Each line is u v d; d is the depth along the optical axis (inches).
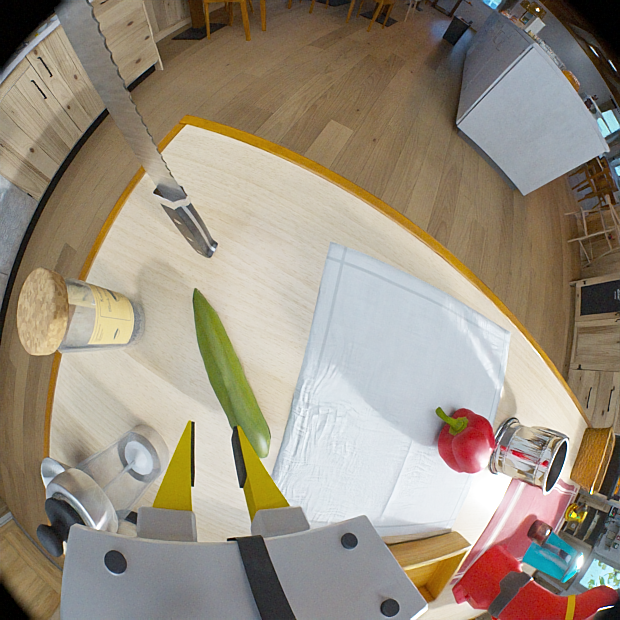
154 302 8.56
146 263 8.53
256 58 40.61
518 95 26.22
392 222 10.78
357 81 45.71
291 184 9.93
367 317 10.22
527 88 22.70
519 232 53.69
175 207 4.92
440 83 53.79
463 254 47.19
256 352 9.30
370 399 10.06
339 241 10.19
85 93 19.46
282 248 9.70
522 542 13.00
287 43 42.83
